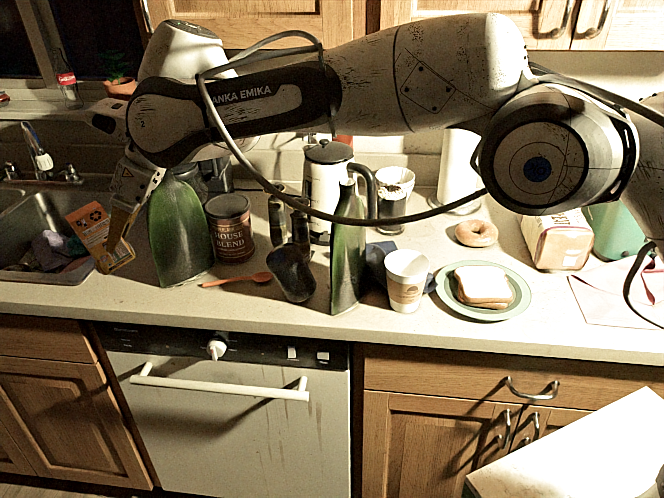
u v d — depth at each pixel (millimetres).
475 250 1199
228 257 1167
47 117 1499
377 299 1063
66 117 1490
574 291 1062
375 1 933
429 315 1017
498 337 961
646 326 969
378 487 1361
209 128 507
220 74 607
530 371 1024
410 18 924
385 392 1127
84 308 1071
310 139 1362
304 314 1031
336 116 487
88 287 1126
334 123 494
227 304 1064
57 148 1569
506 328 980
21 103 1574
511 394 1072
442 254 1189
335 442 1276
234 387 1118
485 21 441
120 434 1388
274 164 1494
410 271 1041
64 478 1589
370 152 1443
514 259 1165
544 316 1005
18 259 1446
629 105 365
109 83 1484
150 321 1065
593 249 1169
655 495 610
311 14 946
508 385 1030
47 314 1099
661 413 810
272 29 969
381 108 485
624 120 387
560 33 871
